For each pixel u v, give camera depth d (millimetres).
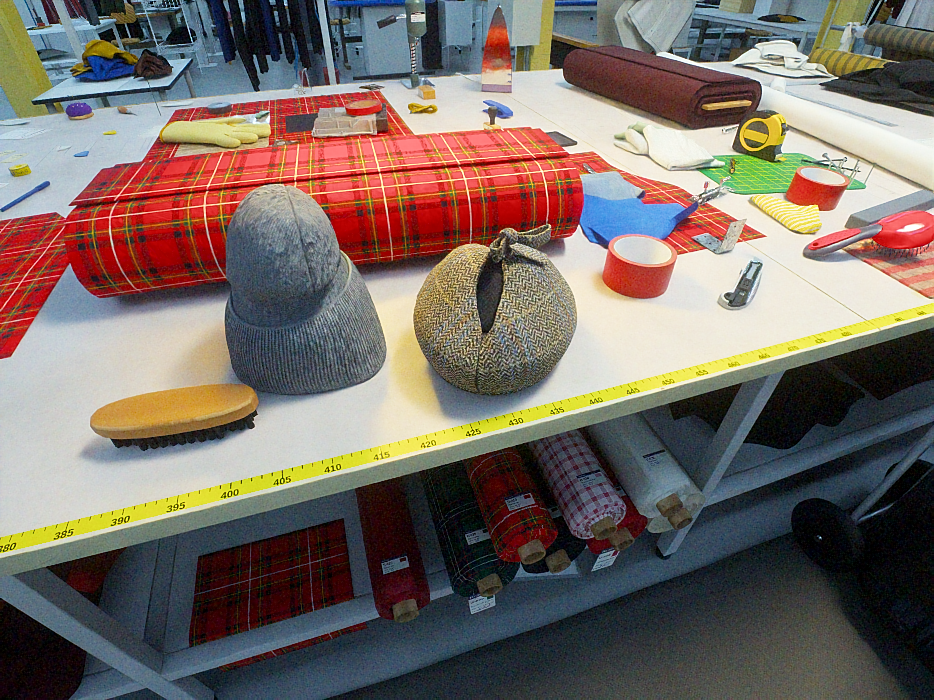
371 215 683
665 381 567
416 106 1507
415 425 517
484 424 518
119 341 630
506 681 1077
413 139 820
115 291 660
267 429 513
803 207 891
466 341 503
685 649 1122
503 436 514
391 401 545
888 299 701
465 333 506
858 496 1441
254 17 3467
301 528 1060
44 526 422
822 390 1274
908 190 1038
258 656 996
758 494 1454
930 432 999
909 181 1082
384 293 714
